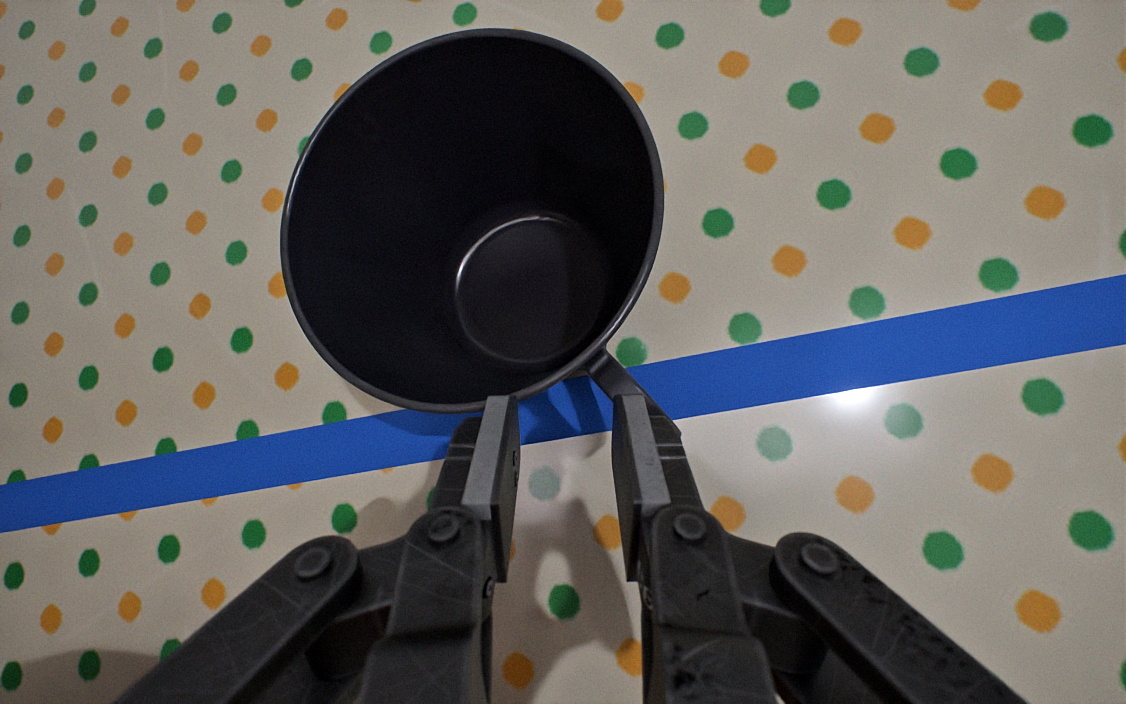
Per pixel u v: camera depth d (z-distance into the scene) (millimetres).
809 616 68
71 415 267
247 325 254
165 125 285
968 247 196
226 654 61
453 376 177
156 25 299
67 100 303
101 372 268
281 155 266
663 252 219
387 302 185
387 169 177
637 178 147
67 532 256
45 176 297
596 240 215
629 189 158
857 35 217
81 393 268
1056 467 179
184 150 280
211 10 292
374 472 229
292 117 269
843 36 218
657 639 62
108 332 271
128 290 272
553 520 210
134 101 293
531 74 156
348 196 169
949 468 186
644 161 137
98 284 277
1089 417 180
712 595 68
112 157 289
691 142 224
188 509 245
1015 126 199
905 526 185
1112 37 197
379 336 169
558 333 215
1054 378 183
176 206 275
